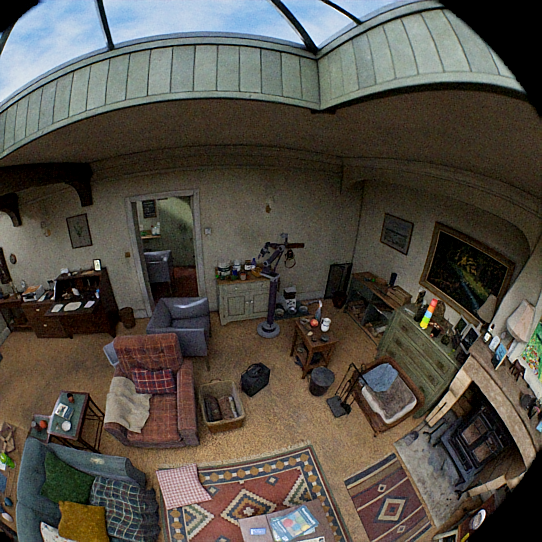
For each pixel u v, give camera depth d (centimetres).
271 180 296.8
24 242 245.1
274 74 71.6
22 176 99.8
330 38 48.1
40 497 40.8
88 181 235.8
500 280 103.3
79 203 250.6
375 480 116.2
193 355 248.6
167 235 506.7
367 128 104.1
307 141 196.9
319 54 62.1
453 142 60.9
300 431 185.7
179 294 433.6
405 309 209.7
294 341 272.0
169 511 104.8
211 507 113.8
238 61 65.8
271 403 220.6
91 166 227.5
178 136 173.2
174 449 166.5
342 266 373.1
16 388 174.4
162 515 99.5
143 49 51.7
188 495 117.5
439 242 191.6
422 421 158.0
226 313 337.1
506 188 58.1
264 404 219.8
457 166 100.9
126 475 98.9
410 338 191.9
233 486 134.6
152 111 90.0
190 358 283.1
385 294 270.7
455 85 16.8
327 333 235.6
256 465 154.4
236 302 331.5
